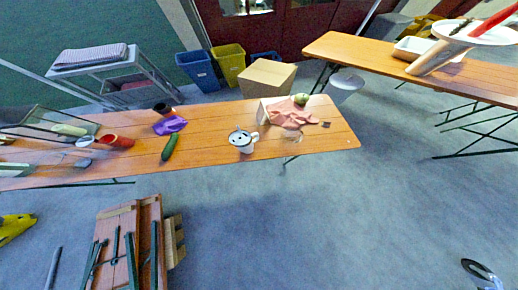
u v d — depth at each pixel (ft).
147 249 2.789
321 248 3.134
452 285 2.771
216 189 3.891
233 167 4.231
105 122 2.261
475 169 4.015
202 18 4.223
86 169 1.823
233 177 4.064
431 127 4.848
